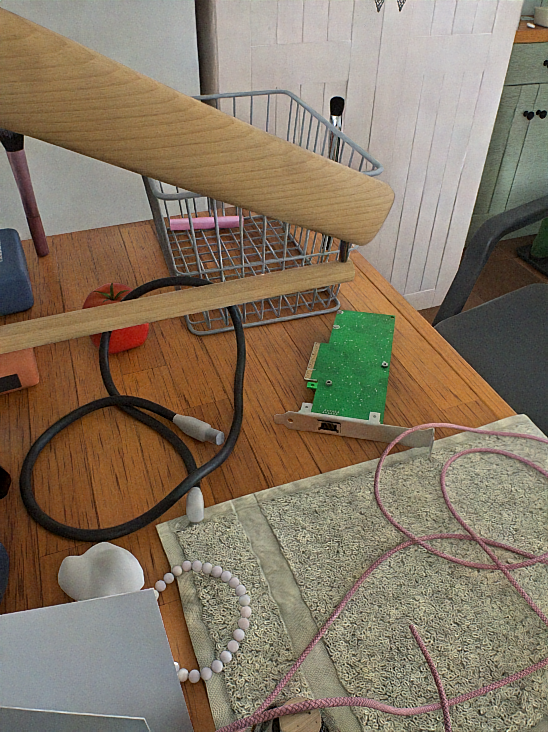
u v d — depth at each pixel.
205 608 0.329
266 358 0.512
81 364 0.503
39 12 1.109
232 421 0.444
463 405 0.467
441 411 0.462
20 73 0.162
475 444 0.429
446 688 0.295
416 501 0.388
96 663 0.180
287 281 0.250
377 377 0.468
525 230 2.608
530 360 1.189
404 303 0.581
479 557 0.355
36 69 0.163
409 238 1.917
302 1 1.331
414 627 0.318
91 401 0.467
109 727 0.137
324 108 1.522
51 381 0.485
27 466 0.404
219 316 0.561
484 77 1.628
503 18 1.532
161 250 0.661
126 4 1.155
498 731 0.279
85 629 0.164
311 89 1.476
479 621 0.323
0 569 0.316
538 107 2.136
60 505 0.388
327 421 0.430
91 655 0.175
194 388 0.480
